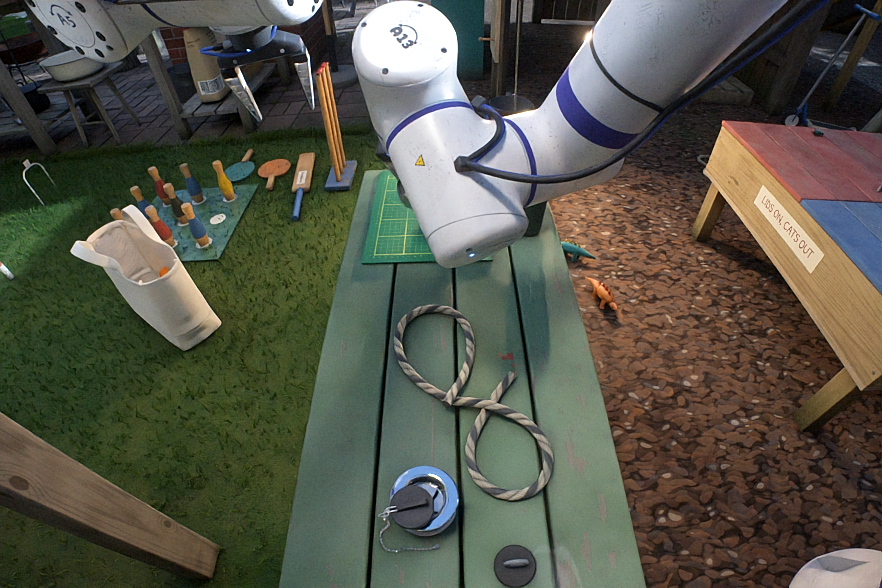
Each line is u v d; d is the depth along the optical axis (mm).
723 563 916
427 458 509
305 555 430
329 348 620
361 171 2099
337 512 463
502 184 401
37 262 1693
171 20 326
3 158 2372
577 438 523
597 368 1311
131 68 3594
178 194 2004
